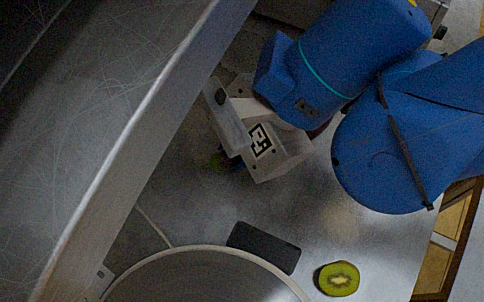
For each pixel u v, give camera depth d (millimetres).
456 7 737
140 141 89
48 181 79
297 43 423
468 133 240
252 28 714
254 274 357
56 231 74
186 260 363
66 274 78
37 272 71
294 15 669
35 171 79
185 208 586
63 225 75
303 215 578
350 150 289
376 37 353
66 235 74
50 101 86
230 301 338
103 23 95
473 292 657
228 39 116
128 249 562
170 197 593
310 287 538
